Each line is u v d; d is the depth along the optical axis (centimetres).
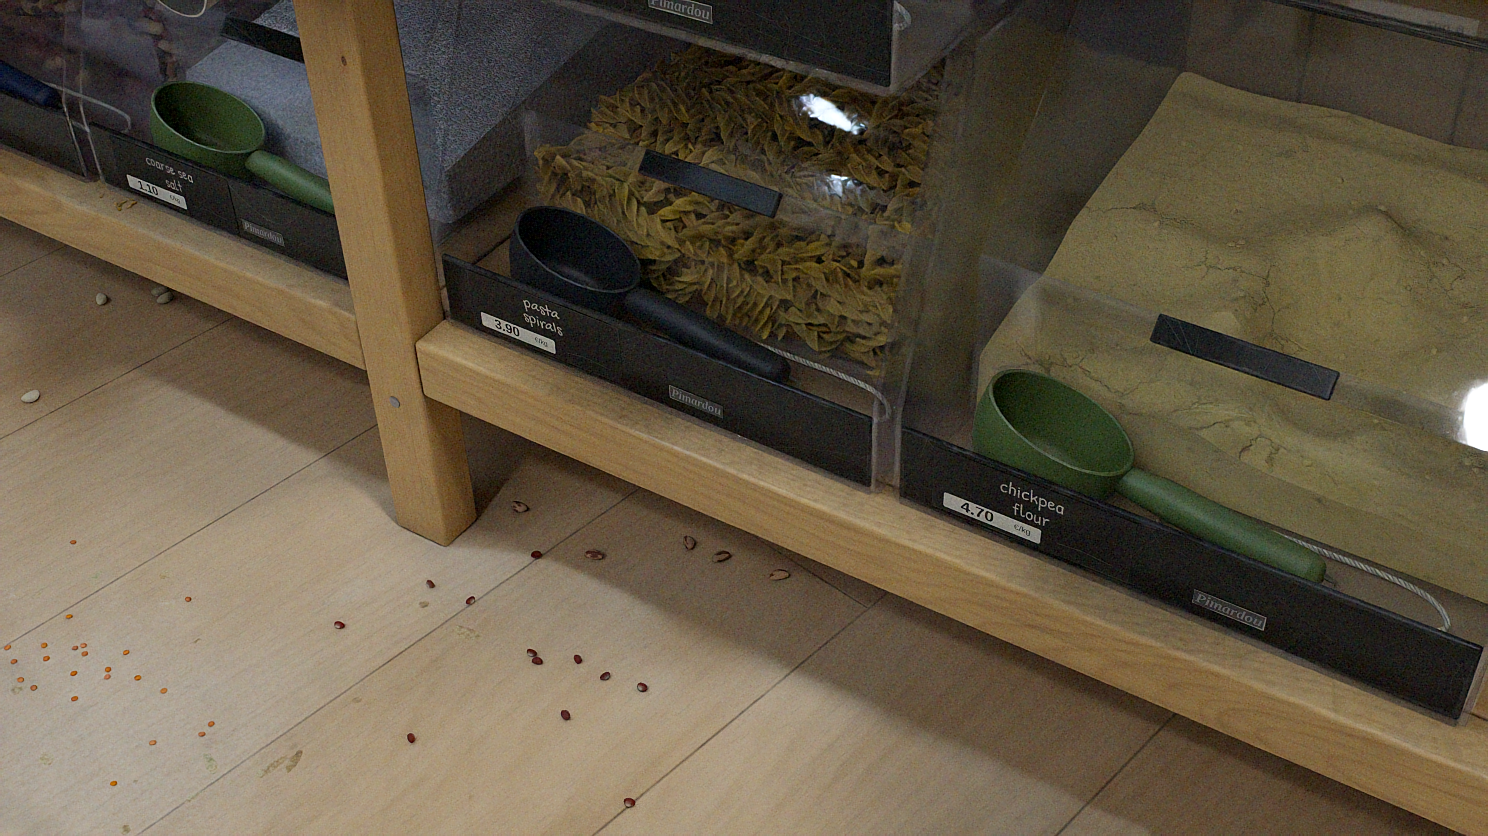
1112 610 87.4
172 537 118.2
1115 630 86.6
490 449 124.5
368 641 110.4
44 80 132.6
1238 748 102.1
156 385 131.1
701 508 99.4
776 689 106.5
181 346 134.8
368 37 94.1
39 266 143.7
